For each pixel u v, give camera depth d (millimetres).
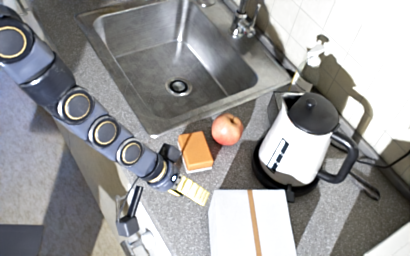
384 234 1064
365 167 1185
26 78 484
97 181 1621
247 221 905
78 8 1378
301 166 1012
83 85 1185
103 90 1187
